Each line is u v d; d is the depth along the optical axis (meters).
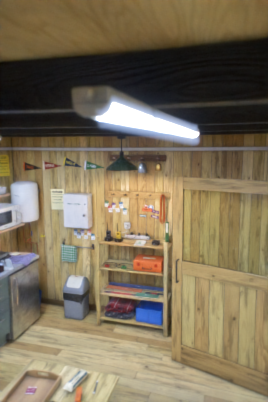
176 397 3.157
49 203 4.723
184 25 0.684
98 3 0.581
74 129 2.674
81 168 4.498
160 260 4.115
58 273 4.854
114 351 3.831
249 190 2.991
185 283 3.464
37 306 4.451
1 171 4.564
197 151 4.014
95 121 1.765
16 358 3.743
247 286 3.121
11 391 2.187
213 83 0.815
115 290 4.349
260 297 3.084
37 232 4.854
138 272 4.083
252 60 0.783
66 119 1.812
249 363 3.228
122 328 4.296
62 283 4.859
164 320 4.070
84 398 2.149
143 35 0.741
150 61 0.851
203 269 3.325
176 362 3.638
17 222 4.296
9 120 1.915
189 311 3.484
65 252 4.676
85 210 4.406
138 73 0.864
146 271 4.100
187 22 0.668
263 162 3.820
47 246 4.840
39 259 4.921
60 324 4.408
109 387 2.237
